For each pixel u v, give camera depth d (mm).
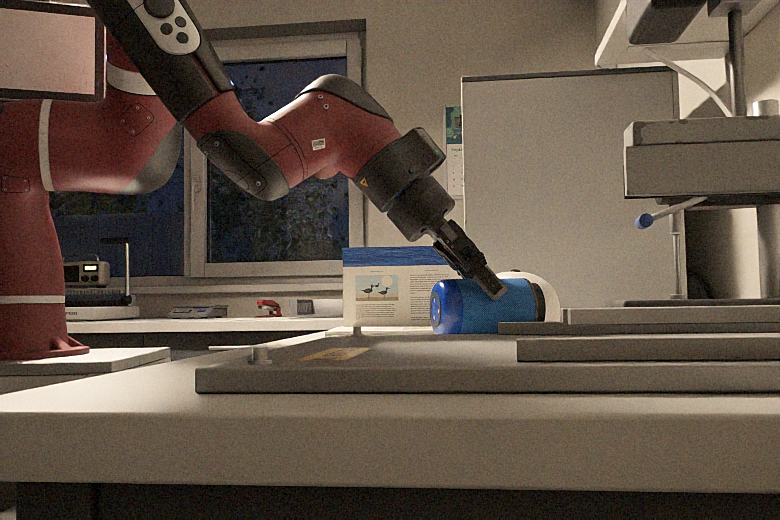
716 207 808
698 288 1541
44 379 948
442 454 293
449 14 2799
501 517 323
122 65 974
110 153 1020
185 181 3027
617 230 1360
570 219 1372
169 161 1074
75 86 1118
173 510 342
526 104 1395
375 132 835
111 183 1048
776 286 783
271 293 2824
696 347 363
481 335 669
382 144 833
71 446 314
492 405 313
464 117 1409
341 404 323
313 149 814
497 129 1399
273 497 336
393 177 829
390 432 297
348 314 1086
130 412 313
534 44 2751
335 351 471
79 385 420
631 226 1357
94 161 1017
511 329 674
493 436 291
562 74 1389
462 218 2747
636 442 284
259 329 2114
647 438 284
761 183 499
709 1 532
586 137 1377
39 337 1052
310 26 2914
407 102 2800
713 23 1178
